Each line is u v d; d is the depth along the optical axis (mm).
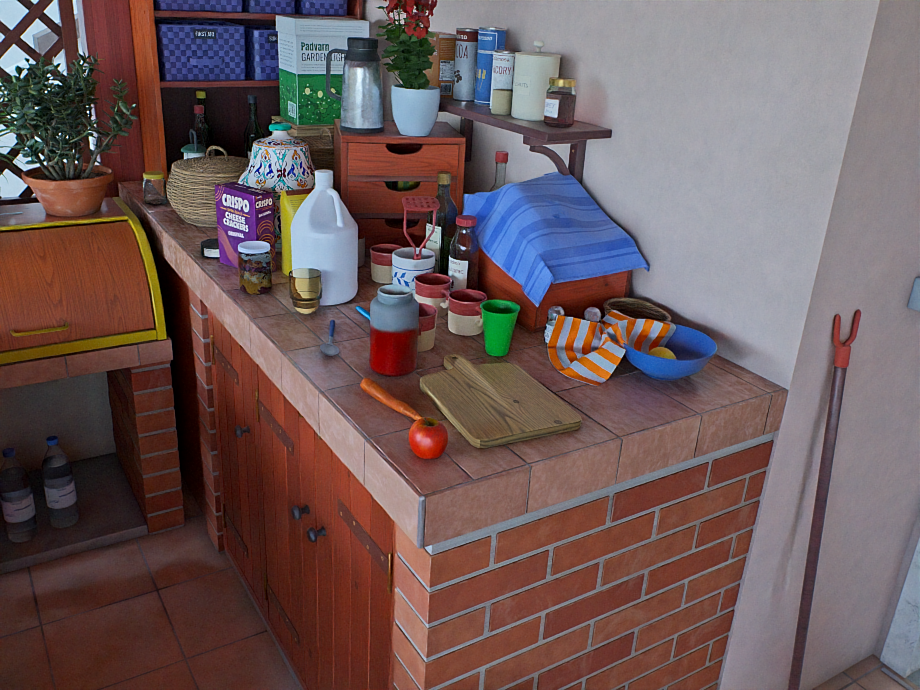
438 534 1325
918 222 1735
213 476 2596
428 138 2272
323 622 1942
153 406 2621
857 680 2357
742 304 1774
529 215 1926
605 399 1621
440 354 1774
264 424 2088
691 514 1695
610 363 1697
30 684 2188
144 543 2744
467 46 2278
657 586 1727
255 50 2866
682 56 1802
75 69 2441
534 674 1616
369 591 1657
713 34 1723
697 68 1773
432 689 1471
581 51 2072
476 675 1518
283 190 2249
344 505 1693
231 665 2284
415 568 1399
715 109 1750
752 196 1707
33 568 2602
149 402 2609
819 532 1852
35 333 2318
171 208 2719
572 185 2093
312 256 1938
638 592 1698
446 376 1635
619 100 1987
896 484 2130
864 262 1683
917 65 1539
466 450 1417
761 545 1879
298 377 1670
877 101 1515
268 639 2380
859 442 1946
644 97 1917
